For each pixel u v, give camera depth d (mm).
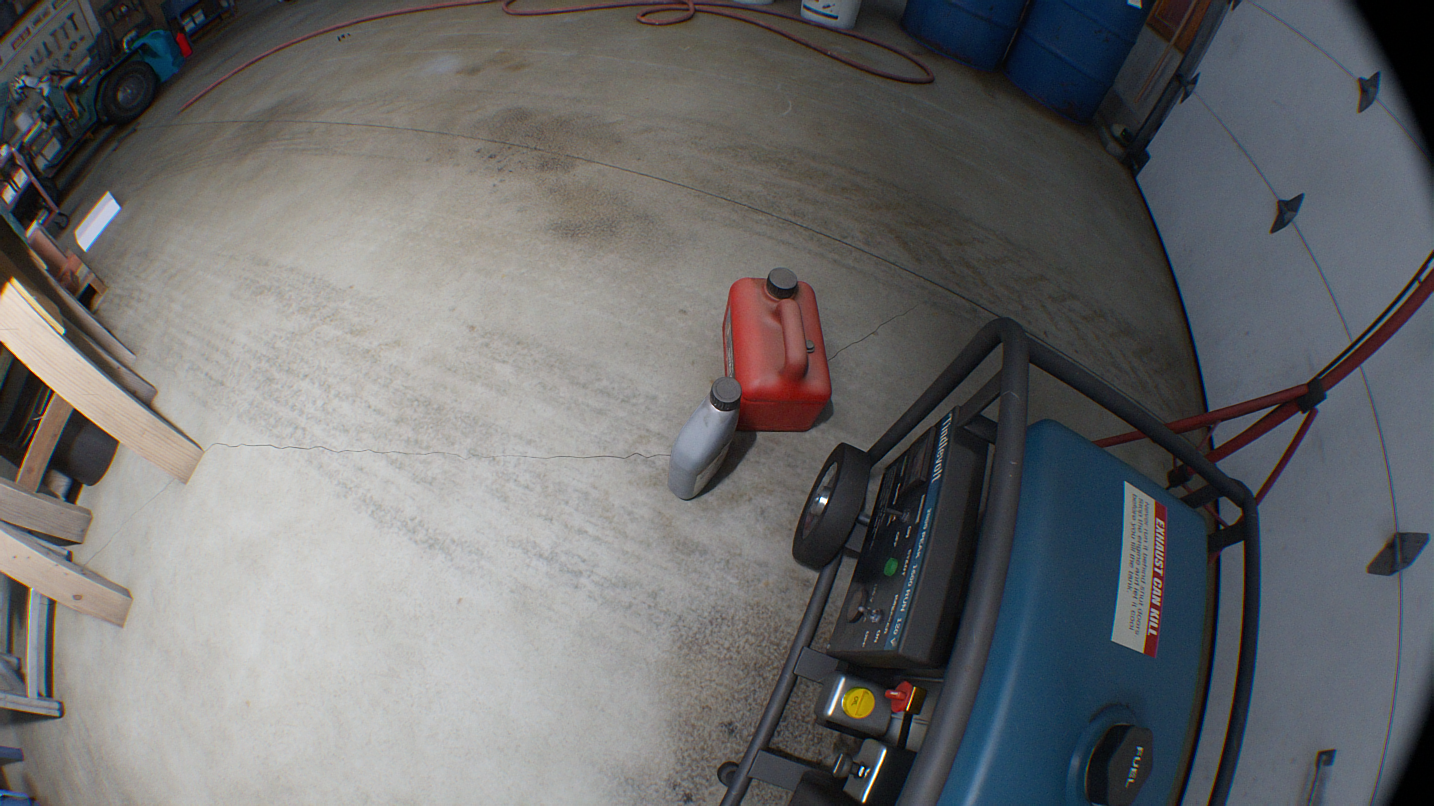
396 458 786
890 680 520
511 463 791
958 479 438
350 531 728
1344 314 320
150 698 535
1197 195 962
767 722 563
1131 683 252
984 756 246
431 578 706
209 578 665
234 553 691
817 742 622
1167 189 1158
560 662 666
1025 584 299
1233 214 767
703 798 587
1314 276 424
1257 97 498
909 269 1005
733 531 756
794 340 667
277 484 754
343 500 750
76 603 465
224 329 904
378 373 856
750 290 773
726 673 667
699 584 721
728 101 1276
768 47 1494
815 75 1404
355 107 1324
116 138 1831
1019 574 308
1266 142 524
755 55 1449
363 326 902
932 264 1018
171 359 868
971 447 453
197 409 811
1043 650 270
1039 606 285
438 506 755
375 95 1354
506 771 591
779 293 740
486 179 1094
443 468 783
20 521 407
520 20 1615
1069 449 338
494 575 715
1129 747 205
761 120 1235
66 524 574
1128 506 316
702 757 613
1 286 235
